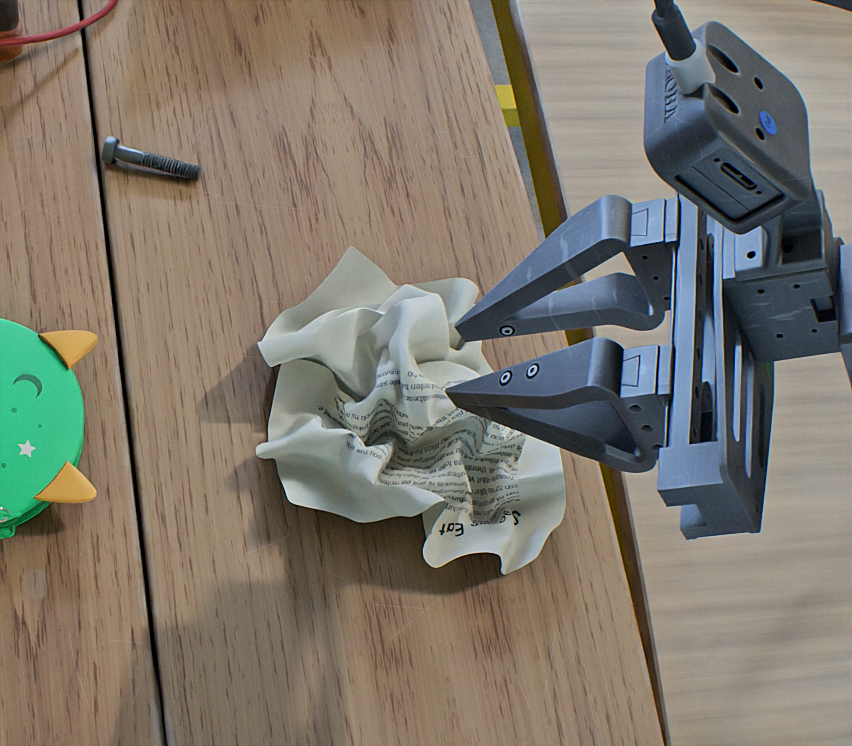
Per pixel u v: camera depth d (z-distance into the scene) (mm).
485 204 757
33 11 824
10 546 683
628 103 816
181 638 661
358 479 651
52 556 680
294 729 641
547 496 671
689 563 694
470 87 791
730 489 443
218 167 772
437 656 653
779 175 402
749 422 470
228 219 757
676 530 701
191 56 806
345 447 666
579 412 519
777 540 697
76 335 704
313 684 649
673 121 404
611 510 741
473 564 671
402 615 662
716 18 845
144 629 664
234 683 651
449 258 743
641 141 804
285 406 701
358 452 654
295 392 699
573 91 821
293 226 754
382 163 770
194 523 685
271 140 779
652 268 514
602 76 825
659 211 508
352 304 719
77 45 812
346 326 684
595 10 848
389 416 691
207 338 727
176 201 763
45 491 672
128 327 731
